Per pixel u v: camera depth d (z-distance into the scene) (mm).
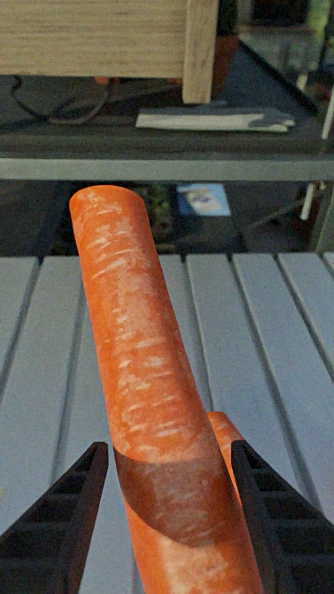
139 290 160
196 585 117
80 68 476
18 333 411
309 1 3215
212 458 136
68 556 94
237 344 389
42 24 449
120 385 146
